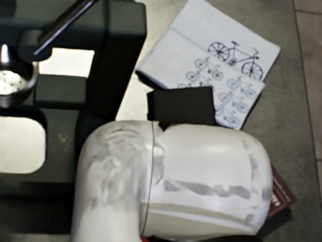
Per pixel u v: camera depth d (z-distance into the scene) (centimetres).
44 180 84.6
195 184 36.3
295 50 107.6
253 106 100.4
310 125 101.4
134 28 61.0
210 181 36.3
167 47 99.6
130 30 60.8
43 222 84.2
